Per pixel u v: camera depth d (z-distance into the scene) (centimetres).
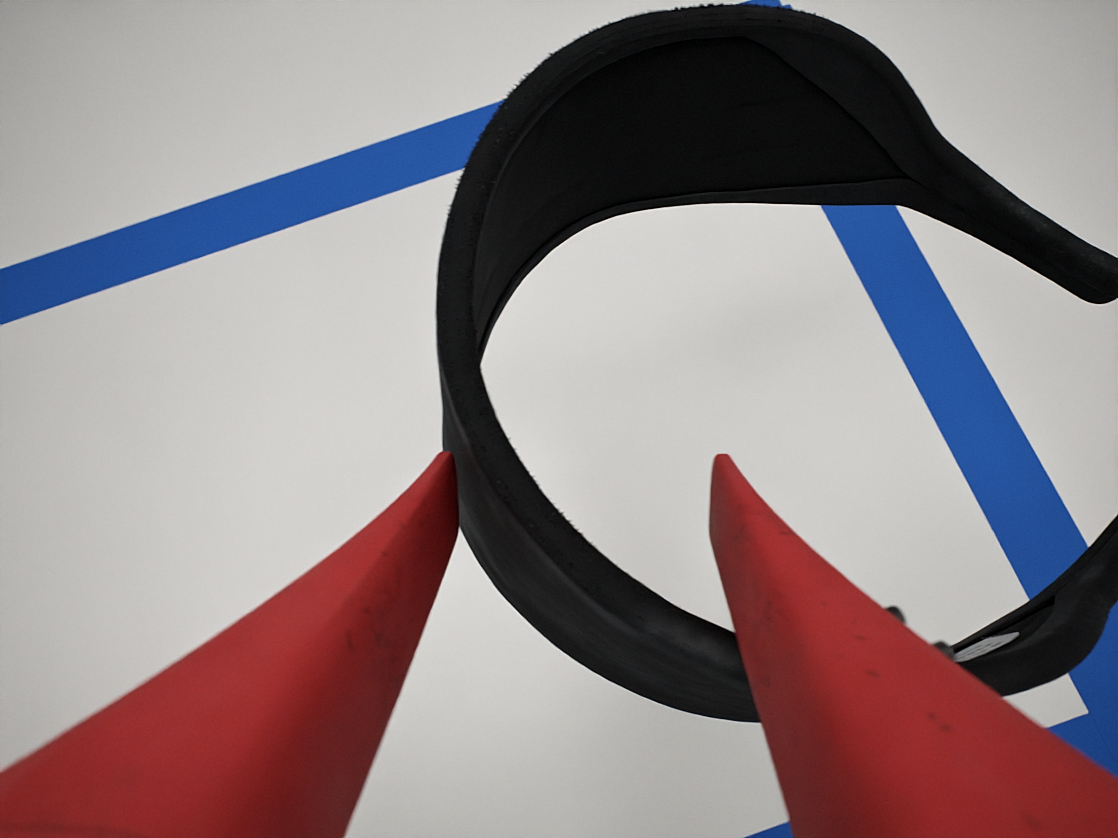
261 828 6.4
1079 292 19.2
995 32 49.4
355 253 48.1
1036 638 13.4
